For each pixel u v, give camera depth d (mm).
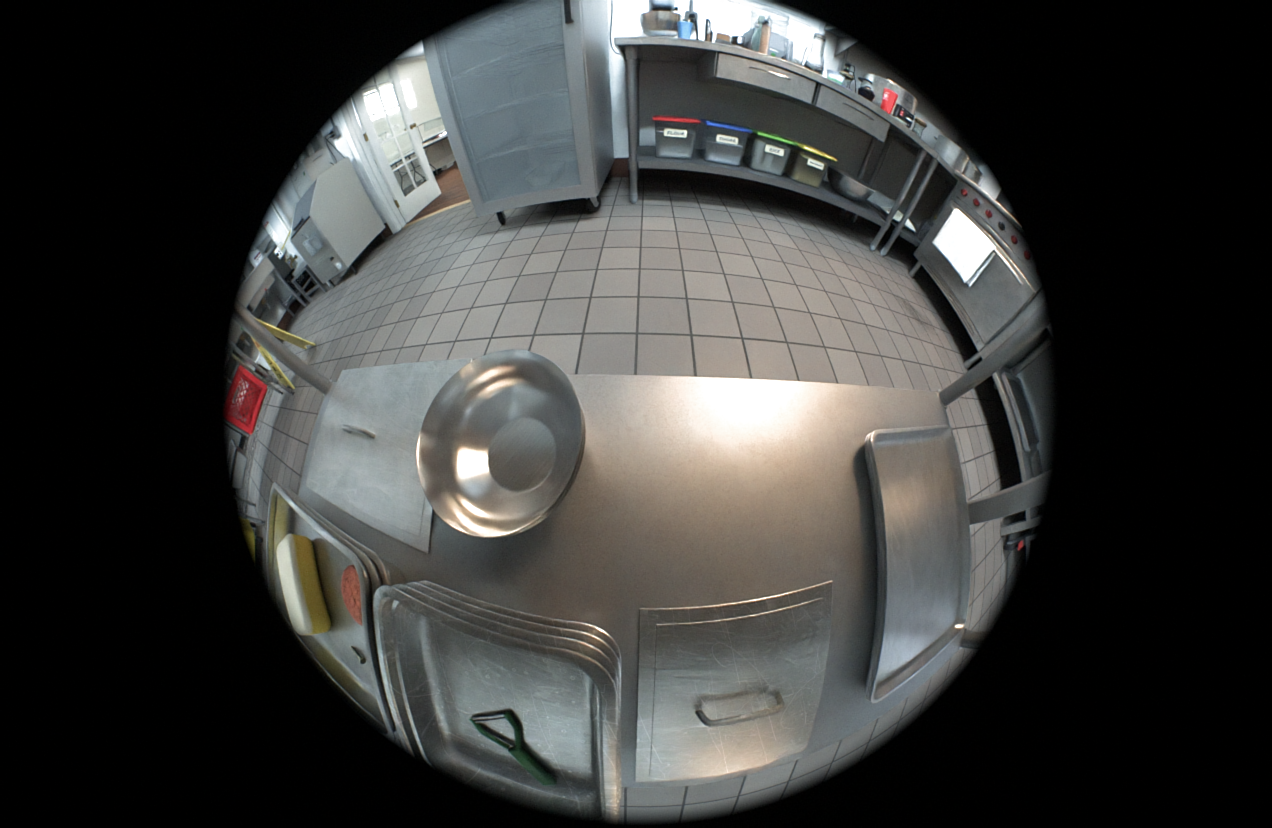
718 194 1272
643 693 183
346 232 895
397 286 947
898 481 275
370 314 866
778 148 801
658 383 369
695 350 703
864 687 137
